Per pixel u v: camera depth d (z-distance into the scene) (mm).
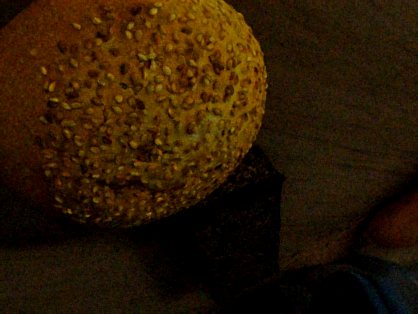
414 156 245
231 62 84
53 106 72
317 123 168
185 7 79
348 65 150
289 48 129
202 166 92
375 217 278
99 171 81
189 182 95
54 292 166
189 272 213
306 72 142
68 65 71
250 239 170
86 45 71
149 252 179
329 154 193
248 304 301
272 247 188
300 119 161
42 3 75
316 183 209
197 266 213
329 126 175
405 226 259
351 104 170
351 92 164
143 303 214
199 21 79
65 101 72
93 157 78
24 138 76
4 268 141
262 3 112
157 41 74
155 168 85
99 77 72
